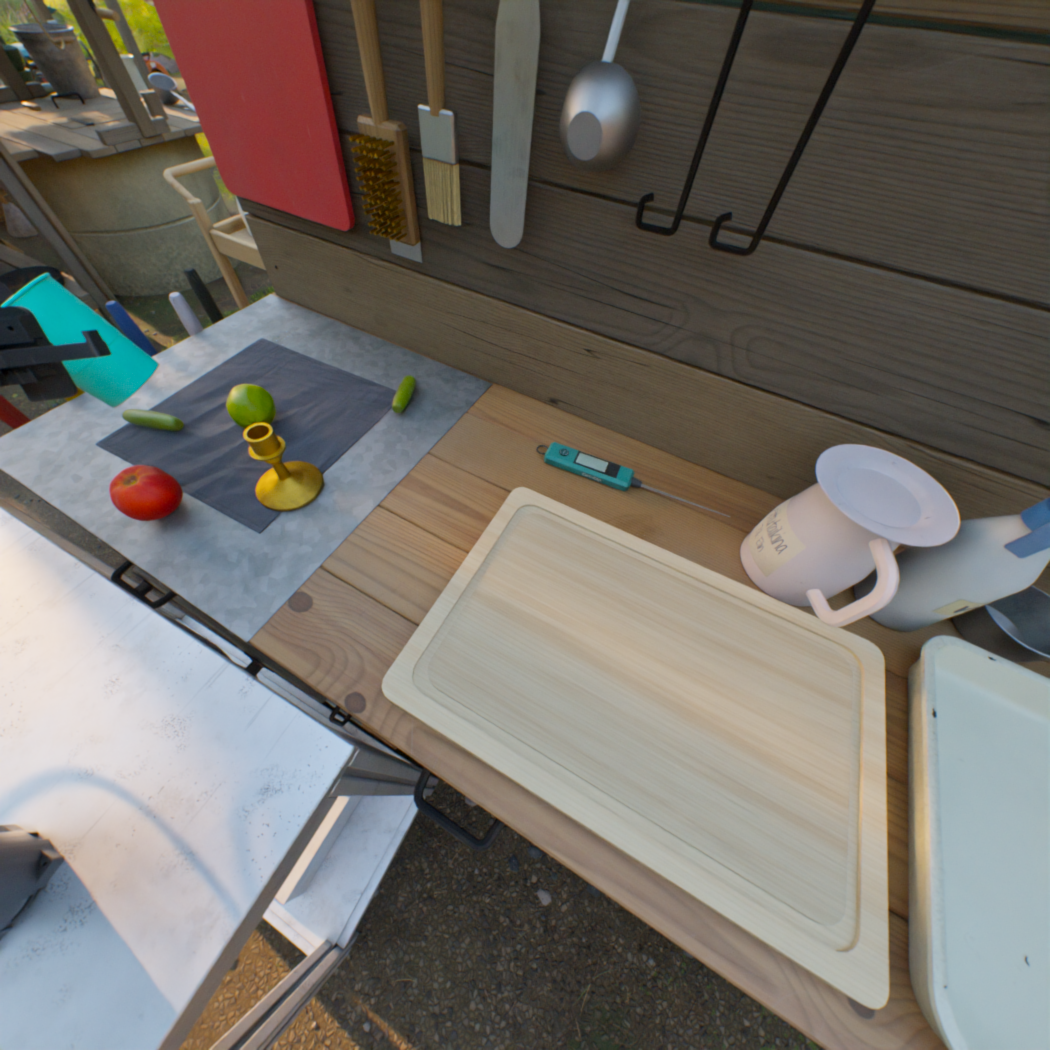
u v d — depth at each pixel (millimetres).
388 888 941
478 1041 818
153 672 358
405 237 513
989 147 273
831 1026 276
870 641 434
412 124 439
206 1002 283
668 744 349
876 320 364
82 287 1885
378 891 935
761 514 525
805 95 296
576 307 493
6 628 373
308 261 661
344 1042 809
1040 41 301
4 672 352
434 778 939
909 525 348
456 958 883
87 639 371
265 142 513
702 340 449
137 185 1981
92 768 317
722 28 293
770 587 446
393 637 412
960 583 364
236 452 538
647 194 362
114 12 1535
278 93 462
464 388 638
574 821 333
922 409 394
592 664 384
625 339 491
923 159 290
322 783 318
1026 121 260
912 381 383
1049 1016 281
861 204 320
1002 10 238
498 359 610
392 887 942
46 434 542
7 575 402
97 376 385
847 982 273
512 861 975
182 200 2142
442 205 456
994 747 378
